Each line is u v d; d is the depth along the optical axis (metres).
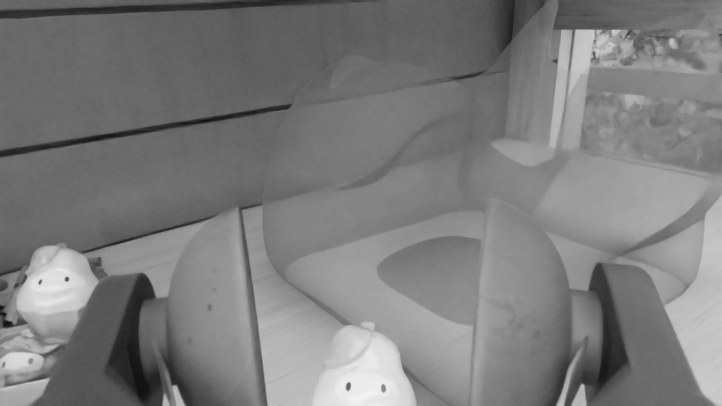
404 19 0.825
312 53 0.747
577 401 0.362
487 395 0.065
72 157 0.607
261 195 0.767
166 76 0.640
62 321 0.361
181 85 0.653
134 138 0.640
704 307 0.459
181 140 0.675
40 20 0.551
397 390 0.246
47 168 0.595
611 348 0.070
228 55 0.677
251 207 0.780
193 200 0.708
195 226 0.687
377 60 0.817
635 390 0.052
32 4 0.544
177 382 0.074
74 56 0.578
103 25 0.586
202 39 0.652
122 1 0.591
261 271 0.561
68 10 0.577
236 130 0.715
